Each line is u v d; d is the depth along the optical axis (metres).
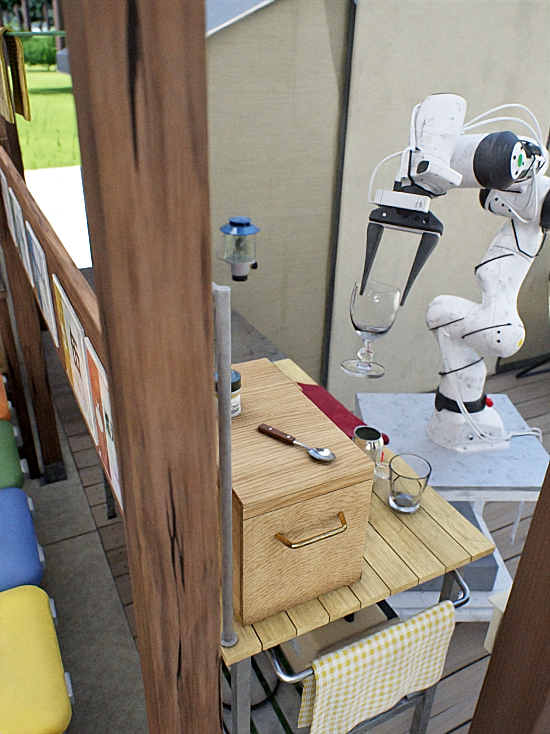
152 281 0.399
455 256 2.705
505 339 1.415
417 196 1.000
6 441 1.675
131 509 0.501
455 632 1.806
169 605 0.541
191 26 0.342
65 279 0.852
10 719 0.988
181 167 0.375
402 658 1.009
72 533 2.138
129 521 0.525
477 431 1.597
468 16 2.212
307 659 1.253
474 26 2.241
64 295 0.873
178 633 0.562
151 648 0.558
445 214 2.572
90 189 0.394
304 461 0.910
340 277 2.466
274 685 1.325
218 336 0.671
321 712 0.981
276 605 0.953
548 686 0.991
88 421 0.883
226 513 0.790
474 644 1.771
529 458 1.584
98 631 1.787
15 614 1.165
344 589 1.011
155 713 0.622
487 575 1.725
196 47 0.348
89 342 0.740
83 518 2.207
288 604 0.966
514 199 1.408
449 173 0.999
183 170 0.376
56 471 2.359
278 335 2.475
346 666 0.955
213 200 2.095
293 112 2.086
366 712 1.043
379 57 2.123
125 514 0.540
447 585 1.175
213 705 0.637
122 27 0.327
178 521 0.502
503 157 1.042
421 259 1.042
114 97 0.340
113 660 1.705
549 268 3.065
